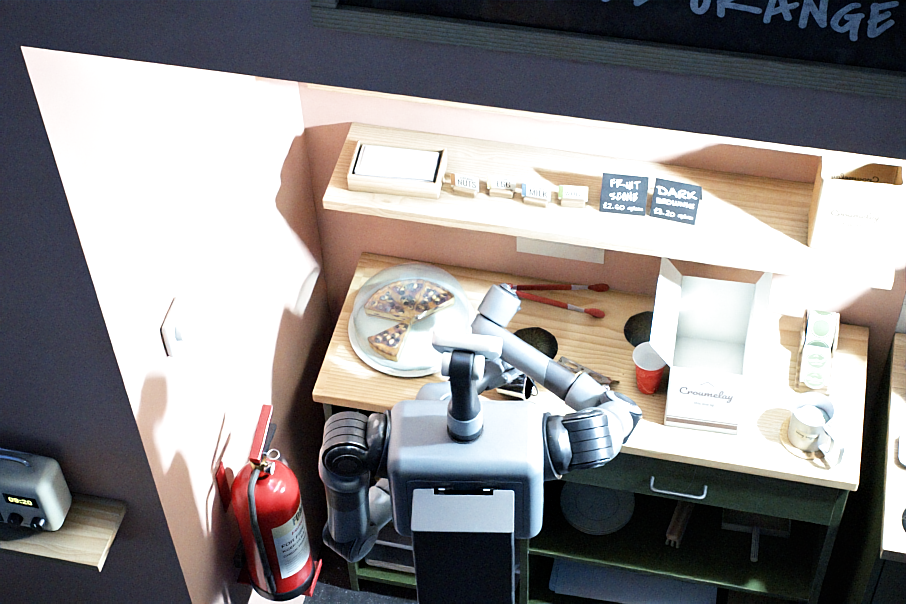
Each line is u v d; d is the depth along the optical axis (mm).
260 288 3438
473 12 1912
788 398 3524
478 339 2713
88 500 3028
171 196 2815
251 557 3442
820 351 3556
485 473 2821
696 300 3545
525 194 3340
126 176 2595
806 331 3600
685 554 3896
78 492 3042
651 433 3476
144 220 2703
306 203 3705
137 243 2687
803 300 3640
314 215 3791
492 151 3457
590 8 1867
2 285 2588
